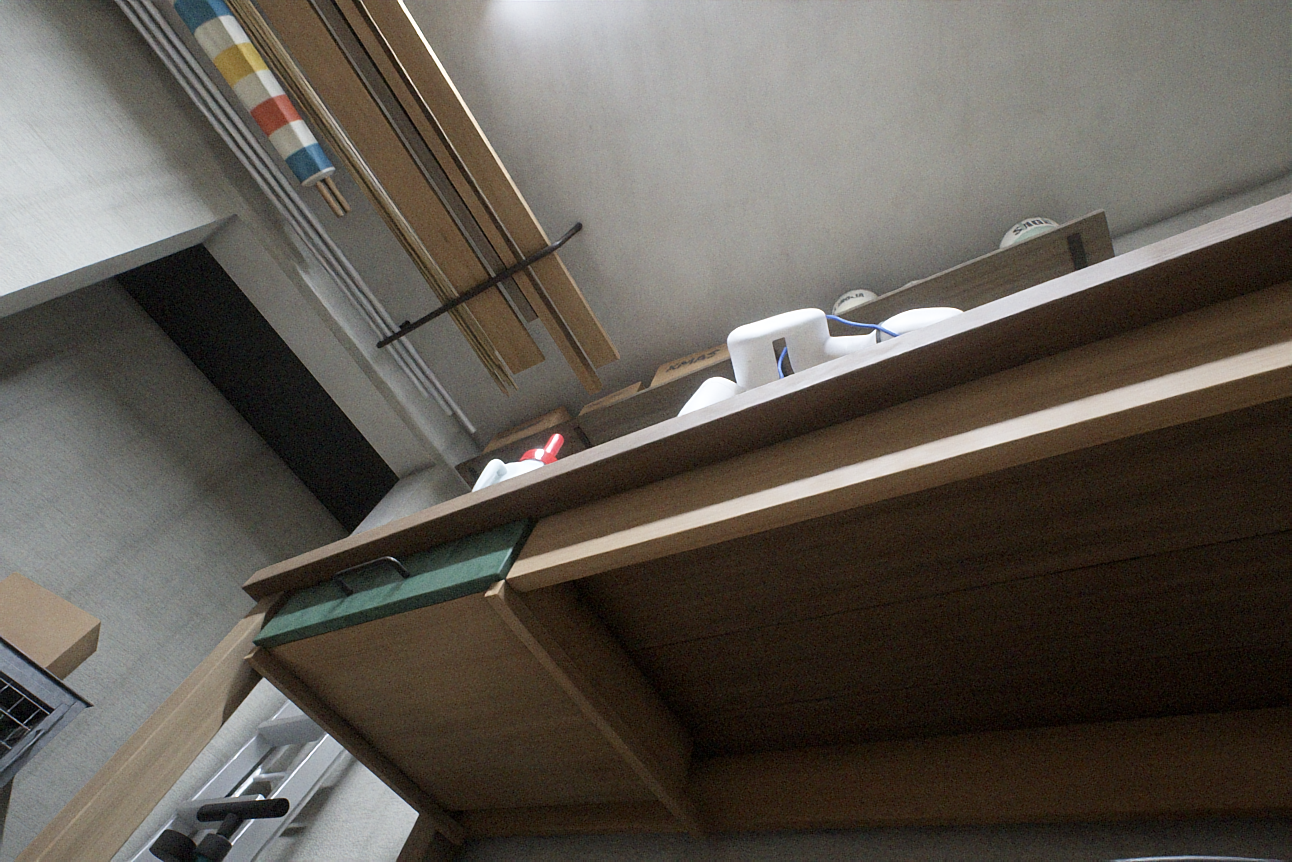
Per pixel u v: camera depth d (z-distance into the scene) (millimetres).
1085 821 753
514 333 2171
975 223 1846
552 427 2313
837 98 1756
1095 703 767
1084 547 653
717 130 1871
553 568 698
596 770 919
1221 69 1538
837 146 1821
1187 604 661
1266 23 1475
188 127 2066
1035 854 751
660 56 1799
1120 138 1658
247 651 965
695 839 916
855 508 693
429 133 1861
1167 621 679
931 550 700
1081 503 626
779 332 1221
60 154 1717
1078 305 528
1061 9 1546
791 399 639
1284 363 422
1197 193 1684
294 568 1009
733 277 2103
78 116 1787
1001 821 760
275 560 2845
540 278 2036
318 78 1848
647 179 1994
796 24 1685
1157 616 678
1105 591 676
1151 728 748
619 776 913
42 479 2235
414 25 1714
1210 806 666
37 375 2315
